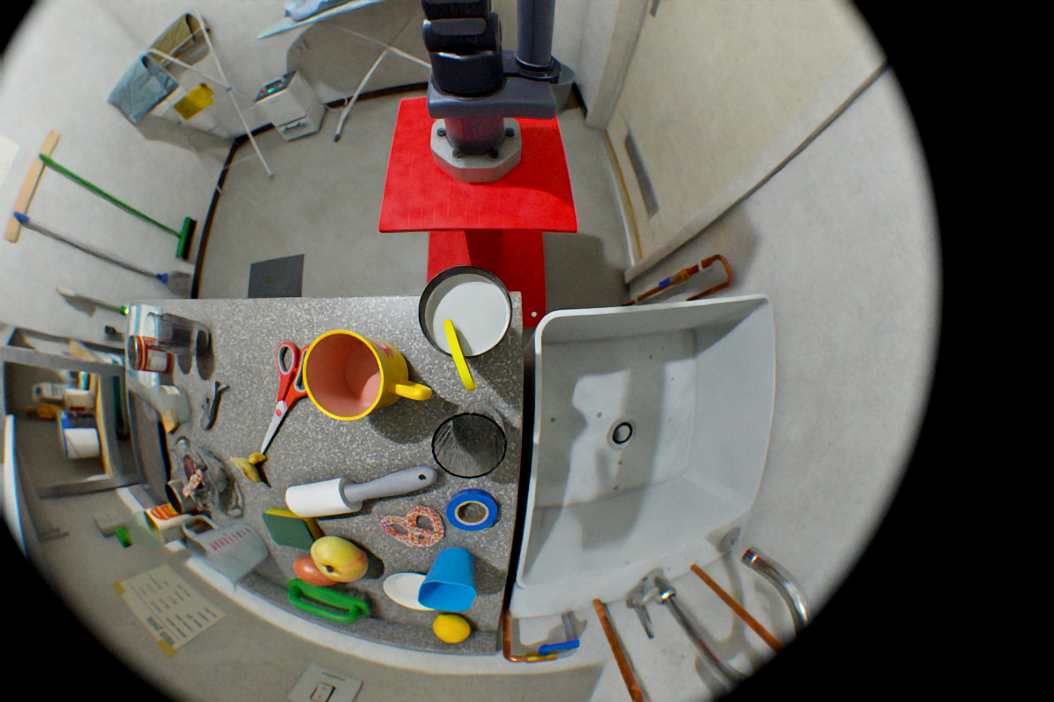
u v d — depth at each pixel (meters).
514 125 0.496
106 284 0.762
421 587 0.203
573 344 0.670
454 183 0.533
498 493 0.311
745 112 0.348
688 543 0.237
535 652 0.147
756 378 0.337
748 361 0.375
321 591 0.252
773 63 0.176
